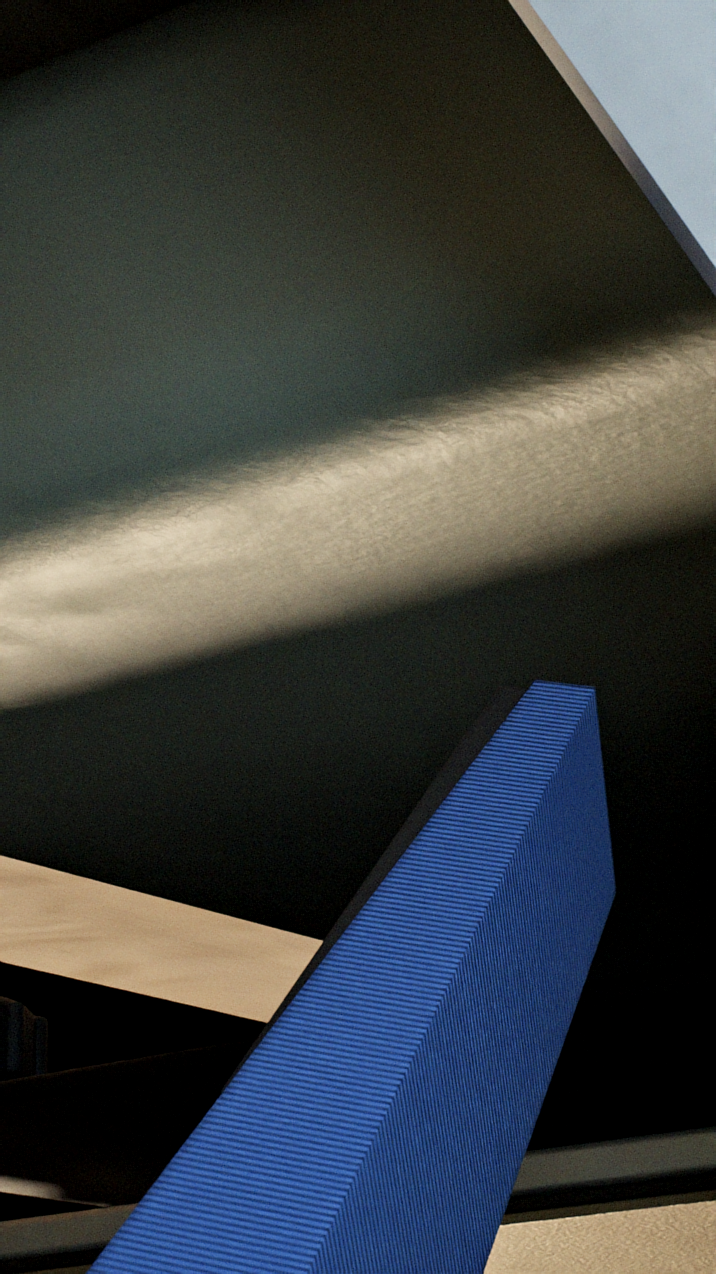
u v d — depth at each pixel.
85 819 0.343
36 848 0.355
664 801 0.340
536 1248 0.326
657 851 0.360
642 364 0.230
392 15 0.243
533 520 0.256
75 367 0.255
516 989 0.142
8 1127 0.389
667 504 0.253
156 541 0.261
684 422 0.237
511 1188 0.143
